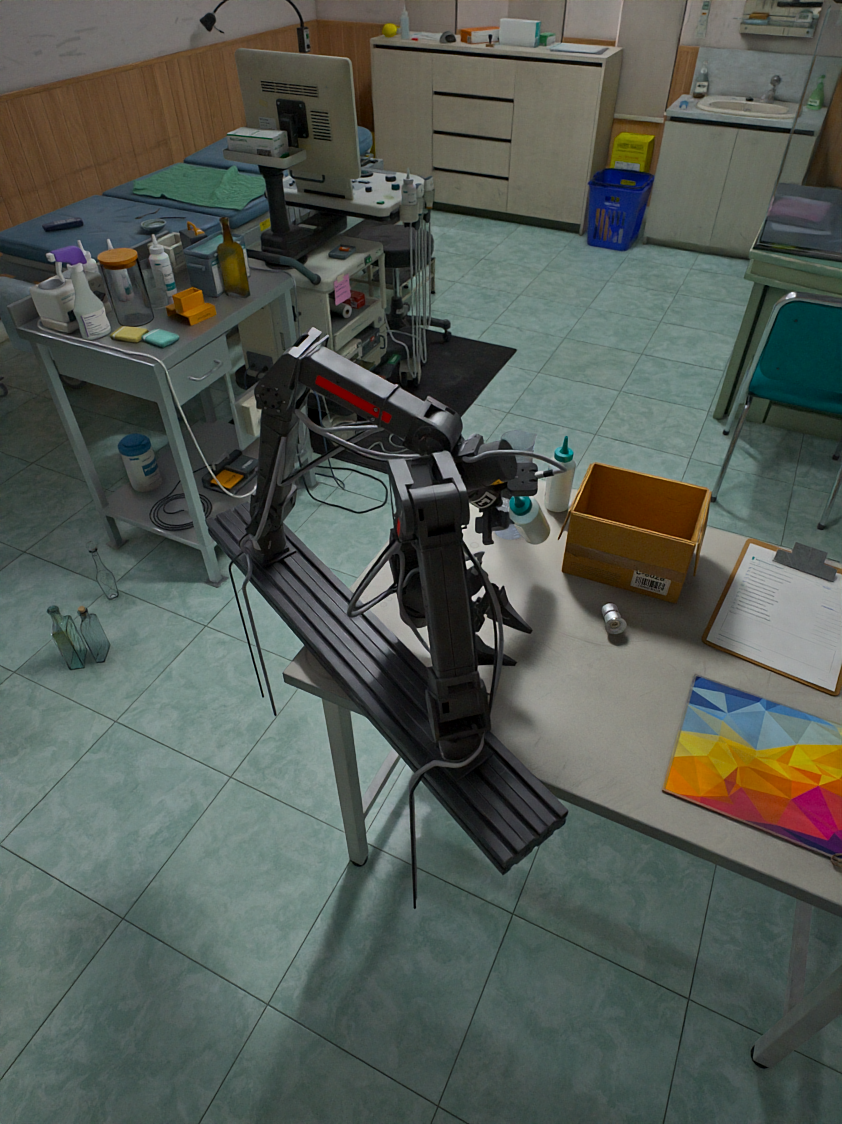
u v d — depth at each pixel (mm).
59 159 3711
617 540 1286
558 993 1554
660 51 4360
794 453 3003
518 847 963
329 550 2574
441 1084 1438
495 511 1181
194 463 2666
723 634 1280
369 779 1923
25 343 2922
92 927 1653
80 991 1558
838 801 1050
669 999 1546
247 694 2122
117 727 2040
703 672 1225
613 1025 1511
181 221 2962
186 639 2275
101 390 3376
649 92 4513
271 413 1107
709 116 4094
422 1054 1474
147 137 4149
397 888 1716
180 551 2572
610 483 1419
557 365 3544
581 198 4664
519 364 3551
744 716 1157
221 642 2266
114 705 2095
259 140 2328
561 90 4335
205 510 2469
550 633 1288
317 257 2700
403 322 3535
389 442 3055
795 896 979
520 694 1192
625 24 4355
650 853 1777
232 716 2067
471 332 3800
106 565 2519
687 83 4415
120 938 1635
